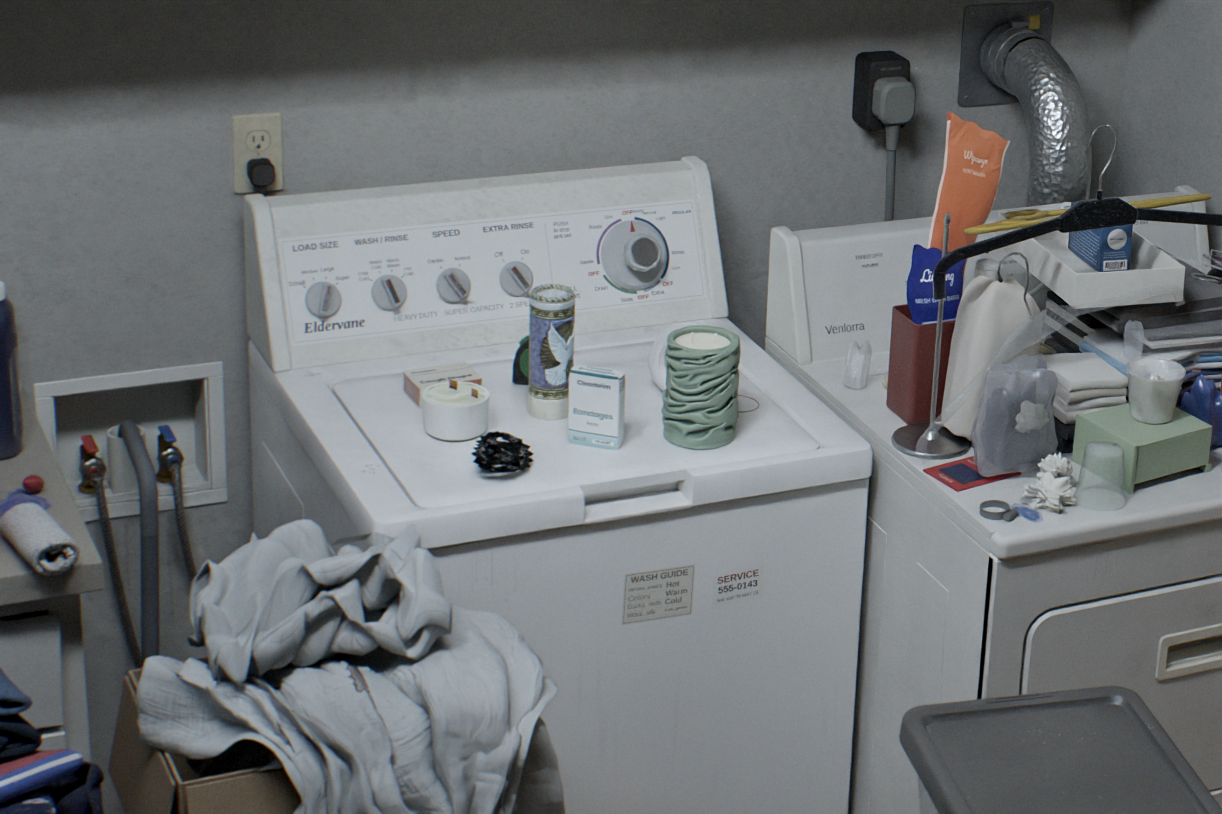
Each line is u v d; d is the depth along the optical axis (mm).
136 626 3640
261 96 3470
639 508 3220
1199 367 3509
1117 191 4301
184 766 2978
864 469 3375
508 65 3649
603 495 3232
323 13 3476
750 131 3899
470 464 3199
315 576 2769
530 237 3623
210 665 2777
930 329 3396
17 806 2699
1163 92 4143
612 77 3744
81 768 2865
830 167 3998
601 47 3717
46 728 2971
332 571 2777
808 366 3604
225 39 3416
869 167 4037
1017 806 2749
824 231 3663
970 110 4101
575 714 3277
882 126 3961
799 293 3605
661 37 3763
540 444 3277
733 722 3417
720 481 3260
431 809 2786
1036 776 2811
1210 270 3777
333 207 3480
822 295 3631
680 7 3763
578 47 3698
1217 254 4057
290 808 2753
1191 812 2770
